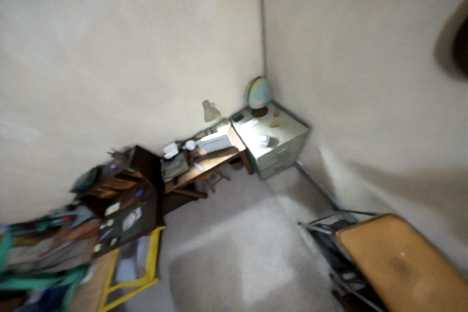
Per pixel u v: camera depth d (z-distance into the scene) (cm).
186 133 117.7
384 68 35.2
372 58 36.6
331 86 53.9
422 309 33.1
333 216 97.0
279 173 134.6
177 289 113.1
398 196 49.9
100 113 76.9
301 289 82.7
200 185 170.7
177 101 90.0
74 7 44.3
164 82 77.2
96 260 99.2
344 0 35.2
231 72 87.9
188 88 85.7
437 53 25.4
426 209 42.2
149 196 100.1
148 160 109.3
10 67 48.4
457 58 22.1
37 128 69.4
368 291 64.0
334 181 87.2
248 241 111.9
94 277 91.0
